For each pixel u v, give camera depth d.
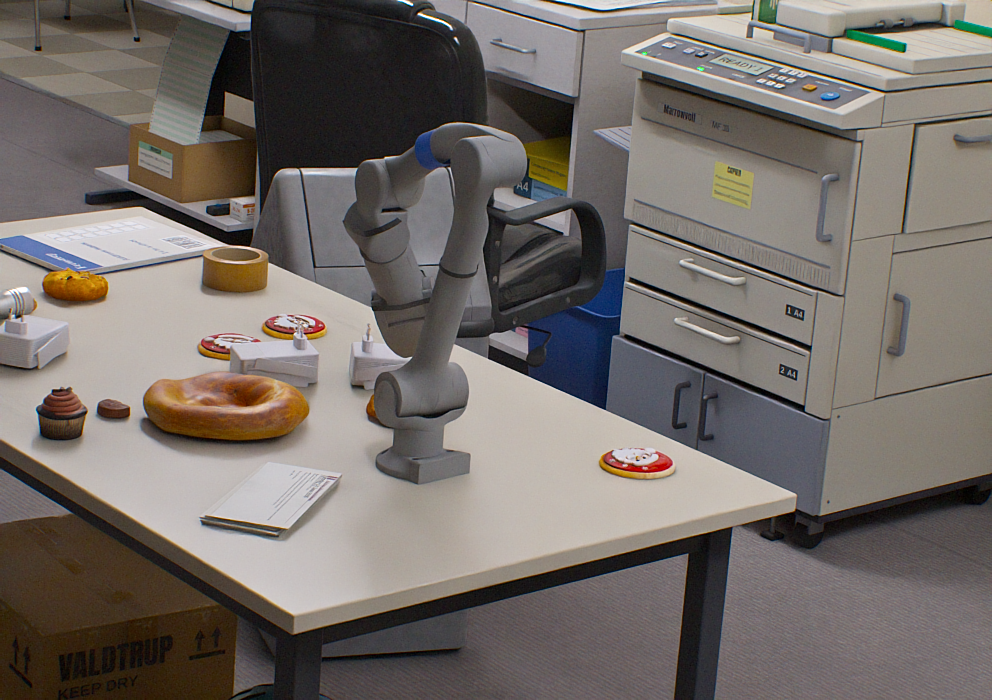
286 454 3.459
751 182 5.212
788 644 4.835
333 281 4.425
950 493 5.677
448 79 4.793
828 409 5.147
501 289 5.075
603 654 4.733
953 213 5.206
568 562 3.216
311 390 3.718
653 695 4.581
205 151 7.133
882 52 5.089
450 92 4.804
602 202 5.991
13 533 4.291
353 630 3.116
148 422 3.541
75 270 4.164
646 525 3.305
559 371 5.799
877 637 4.896
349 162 5.020
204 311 4.044
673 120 5.362
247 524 3.190
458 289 3.311
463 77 4.784
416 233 4.507
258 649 4.648
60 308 4.006
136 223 4.459
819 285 5.107
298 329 3.750
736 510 3.386
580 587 5.025
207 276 4.165
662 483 3.455
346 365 3.838
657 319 5.481
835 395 5.149
